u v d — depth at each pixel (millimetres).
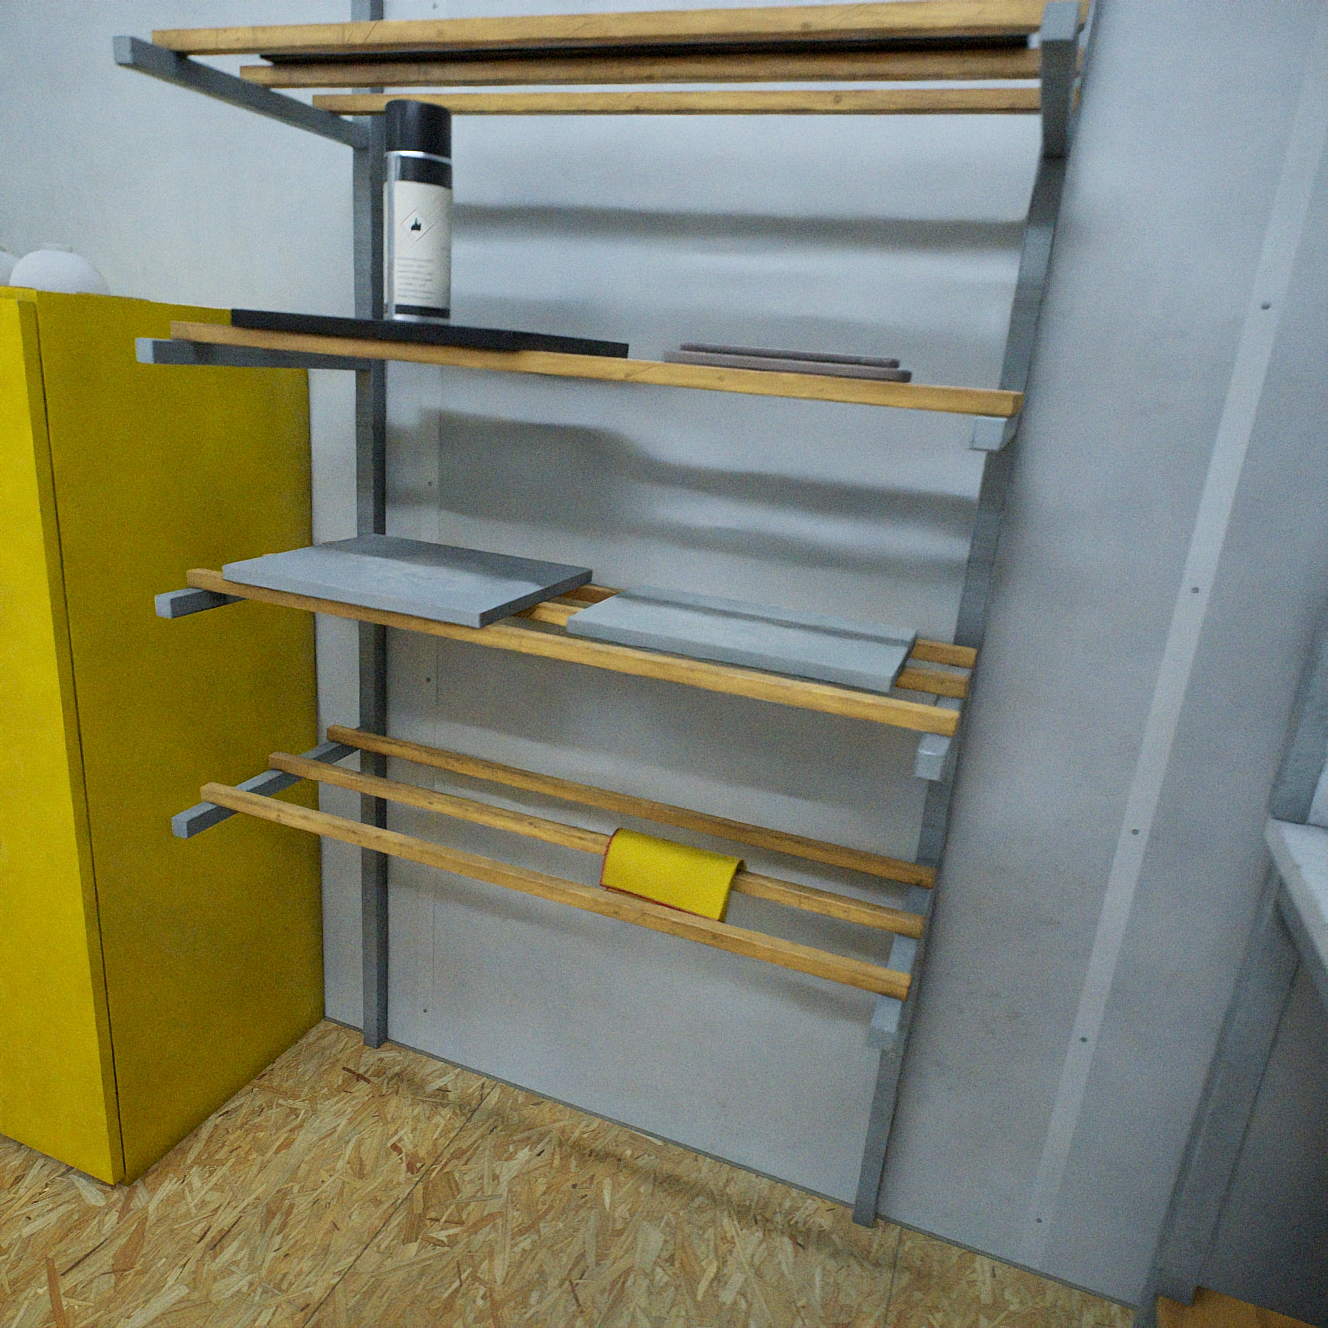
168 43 985
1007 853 1244
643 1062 1537
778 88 1116
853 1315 1290
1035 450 1114
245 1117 1528
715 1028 1472
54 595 1118
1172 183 1005
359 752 1585
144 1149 1405
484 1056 1655
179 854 1366
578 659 994
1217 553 1074
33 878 1254
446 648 1473
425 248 965
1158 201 1013
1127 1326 1307
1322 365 999
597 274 1246
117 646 1209
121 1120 1354
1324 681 915
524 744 1466
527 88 1218
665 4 1136
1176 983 1209
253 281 1432
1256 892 1149
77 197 1508
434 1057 1689
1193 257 1015
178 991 1412
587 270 1249
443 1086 1626
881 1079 1354
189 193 1434
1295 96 952
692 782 1380
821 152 1116
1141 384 1060
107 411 1138
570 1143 1531
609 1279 1311
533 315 1290
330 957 1727
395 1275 1292
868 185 1107
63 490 1104
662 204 1195
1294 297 993
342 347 1002
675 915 1040
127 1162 1378
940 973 1318
